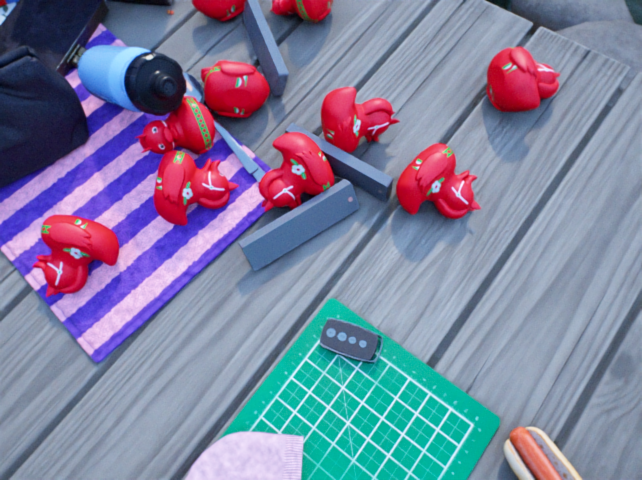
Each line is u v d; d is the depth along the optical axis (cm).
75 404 58.7
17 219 65.8
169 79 56.8
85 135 69.2
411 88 71.3
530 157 65.9
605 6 159.8
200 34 77.2
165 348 58.7
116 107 72.0
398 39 75.5
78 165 68.5
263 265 61.1
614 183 63.8
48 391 57.6
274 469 51.5
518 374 55.5
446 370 56.0
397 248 62.0
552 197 63.6
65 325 59.9
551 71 66.2
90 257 58.8
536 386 54.9
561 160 65.5
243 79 65.6
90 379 58.3
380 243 62.3
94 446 55.0
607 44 124.3
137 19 79.2
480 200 63.9
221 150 68.3
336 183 66.0
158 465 53.9
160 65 57.7
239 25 77.5
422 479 51.6
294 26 78.1
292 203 62.4
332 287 65.1
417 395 54.8
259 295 60.6
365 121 63.5
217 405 55.9
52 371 58.5
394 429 53.6
